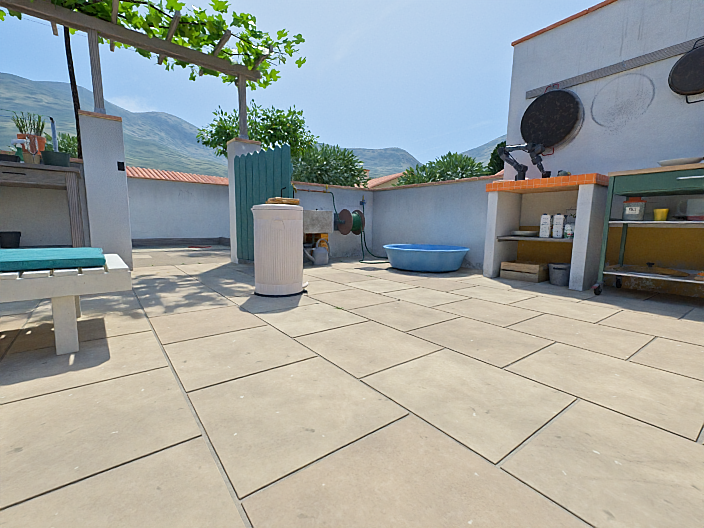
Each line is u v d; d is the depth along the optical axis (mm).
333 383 995
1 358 1170
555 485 625
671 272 2142
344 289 2405
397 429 779
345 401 897
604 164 2683
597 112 2701
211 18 3266
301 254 2222
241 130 3726
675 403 926
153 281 2623
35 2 2657
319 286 2505
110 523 537
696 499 606
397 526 534
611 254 2683
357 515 552
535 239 2735
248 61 3587
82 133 2845
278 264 2099
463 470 655
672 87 2324
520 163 3198
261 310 1804
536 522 548
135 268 3305
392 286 2542
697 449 740
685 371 1132
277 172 3052
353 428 780
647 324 1659
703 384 1043
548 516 559
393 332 1469
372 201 4930
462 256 3305
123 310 1775
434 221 4052
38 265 1152
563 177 2499
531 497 596
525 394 952
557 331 1524
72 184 2476
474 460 683
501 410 867
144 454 690
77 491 599
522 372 1093
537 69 3034
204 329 1475
